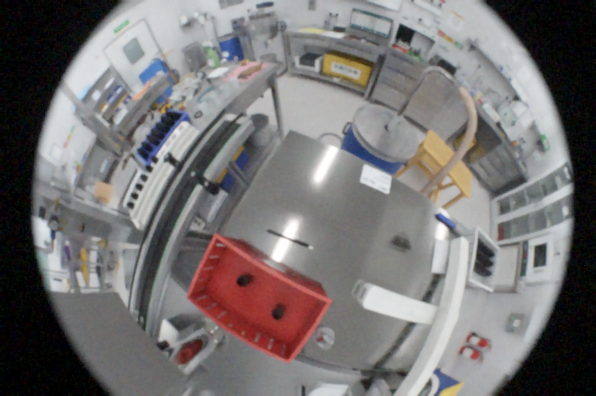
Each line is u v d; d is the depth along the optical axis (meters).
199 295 0.312
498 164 0.878
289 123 1.508
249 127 0.470
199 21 0.942
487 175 1.146
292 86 1.722
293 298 0.351
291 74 1.757
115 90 0.764
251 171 1.125
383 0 0.494
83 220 0.133
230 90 0.593
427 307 0.289
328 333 0.320
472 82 0.710
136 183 0.362
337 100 1.636
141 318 0.245
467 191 0.669
